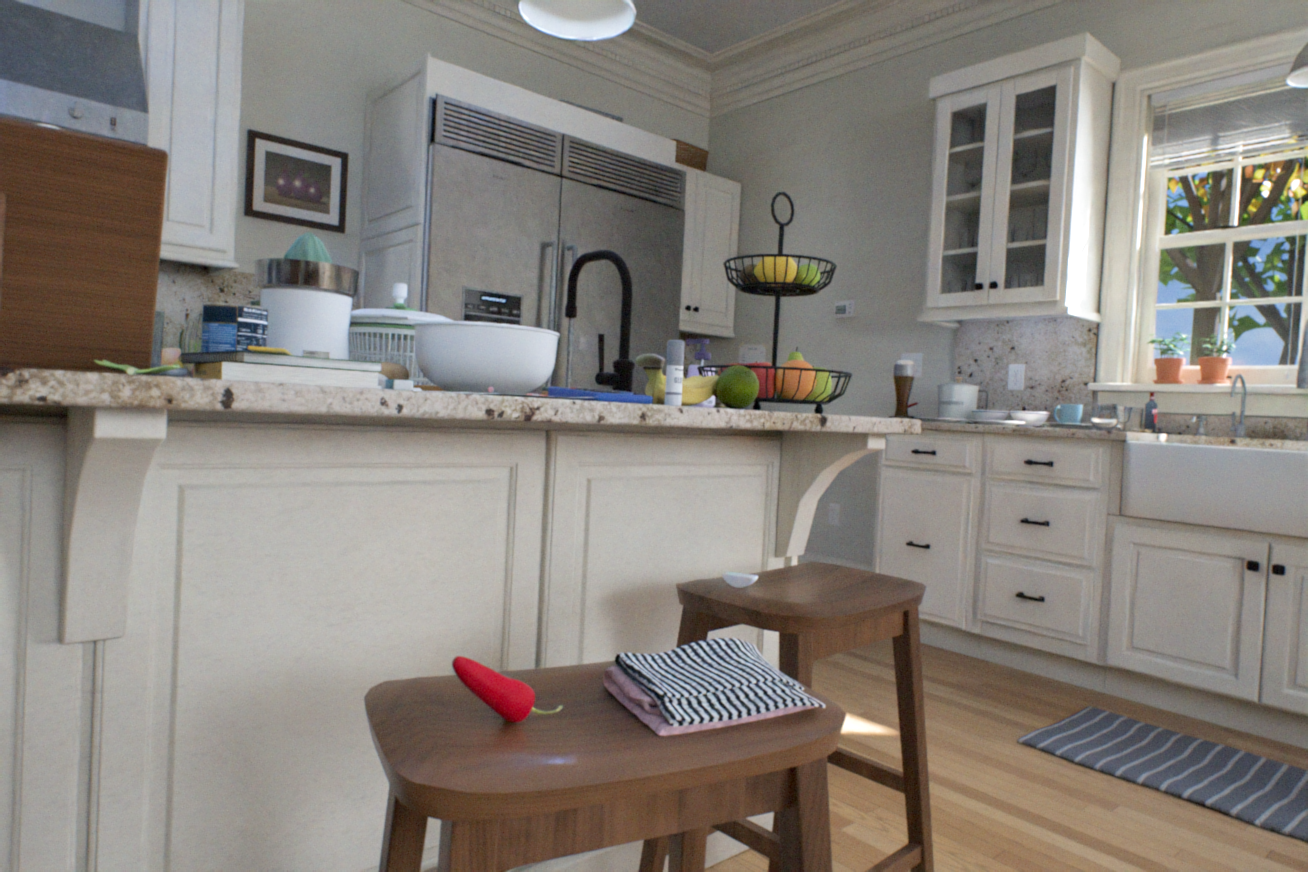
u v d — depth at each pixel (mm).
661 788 644
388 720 687
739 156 4991
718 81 5029
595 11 1737
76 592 903
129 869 991
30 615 915
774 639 1760
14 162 745
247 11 3432
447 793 580
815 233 4541
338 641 1145
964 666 3112
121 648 974
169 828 1021
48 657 928
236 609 1056
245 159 3456
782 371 1484
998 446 3093
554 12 1729
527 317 3586
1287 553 2420
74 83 2612
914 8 4017
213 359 893
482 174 3408
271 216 3516
